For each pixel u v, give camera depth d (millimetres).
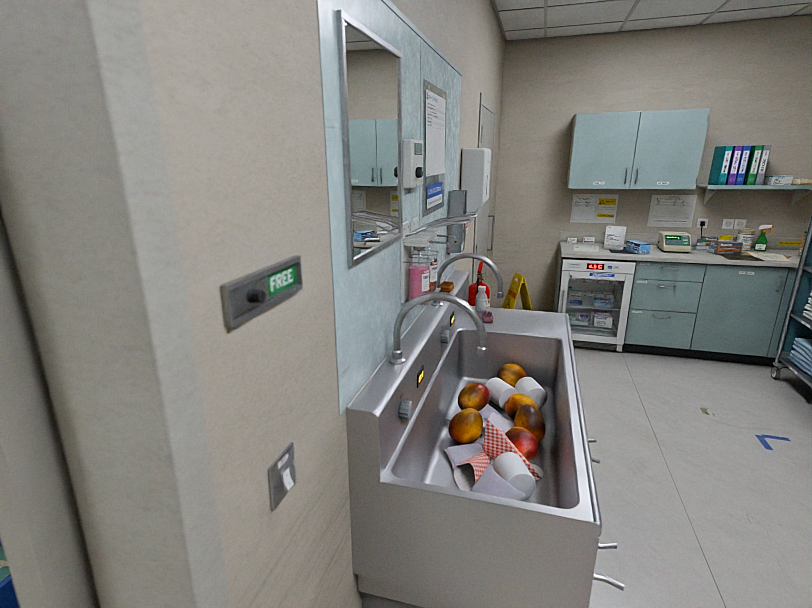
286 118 816
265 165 764
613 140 4043
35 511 643
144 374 568
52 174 517
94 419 614
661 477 2666
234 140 685
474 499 1167
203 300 646
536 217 4713
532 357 2247
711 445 2959
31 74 487
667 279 4006
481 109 3106
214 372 681
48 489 657
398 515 1245
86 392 603
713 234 4351
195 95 604
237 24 674
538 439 1820
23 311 605
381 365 1429
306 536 1029
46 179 521
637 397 3526
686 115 3859
